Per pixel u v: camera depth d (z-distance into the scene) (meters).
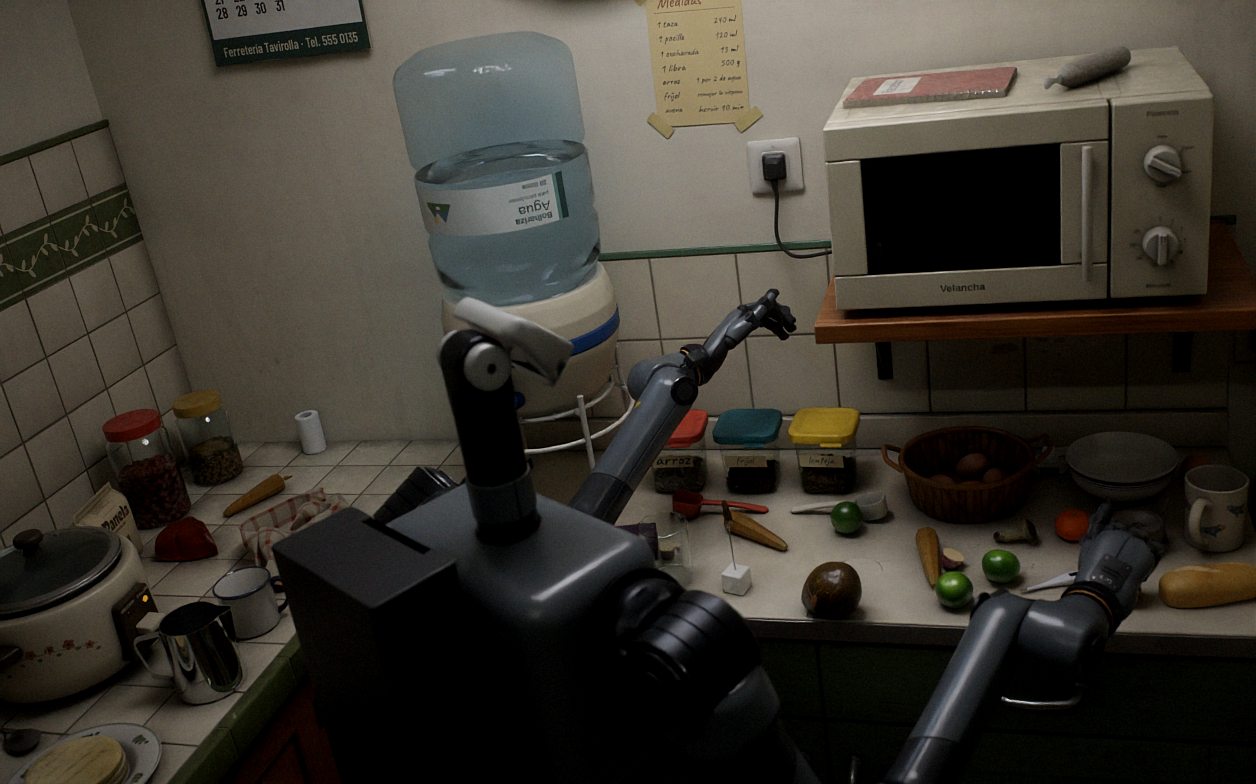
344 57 2.031
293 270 2.234
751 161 1.911
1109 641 1.523
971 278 1.538
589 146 1.980
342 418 2.346
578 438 2.202
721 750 1.054
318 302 2.249
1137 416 1.908
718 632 1.059
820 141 1.877
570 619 1.088
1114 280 1.492
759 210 1.949
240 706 1.604
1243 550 1.633
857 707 1.710
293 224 2.193
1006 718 1.651
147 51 2.125
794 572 1.739
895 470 1.974
